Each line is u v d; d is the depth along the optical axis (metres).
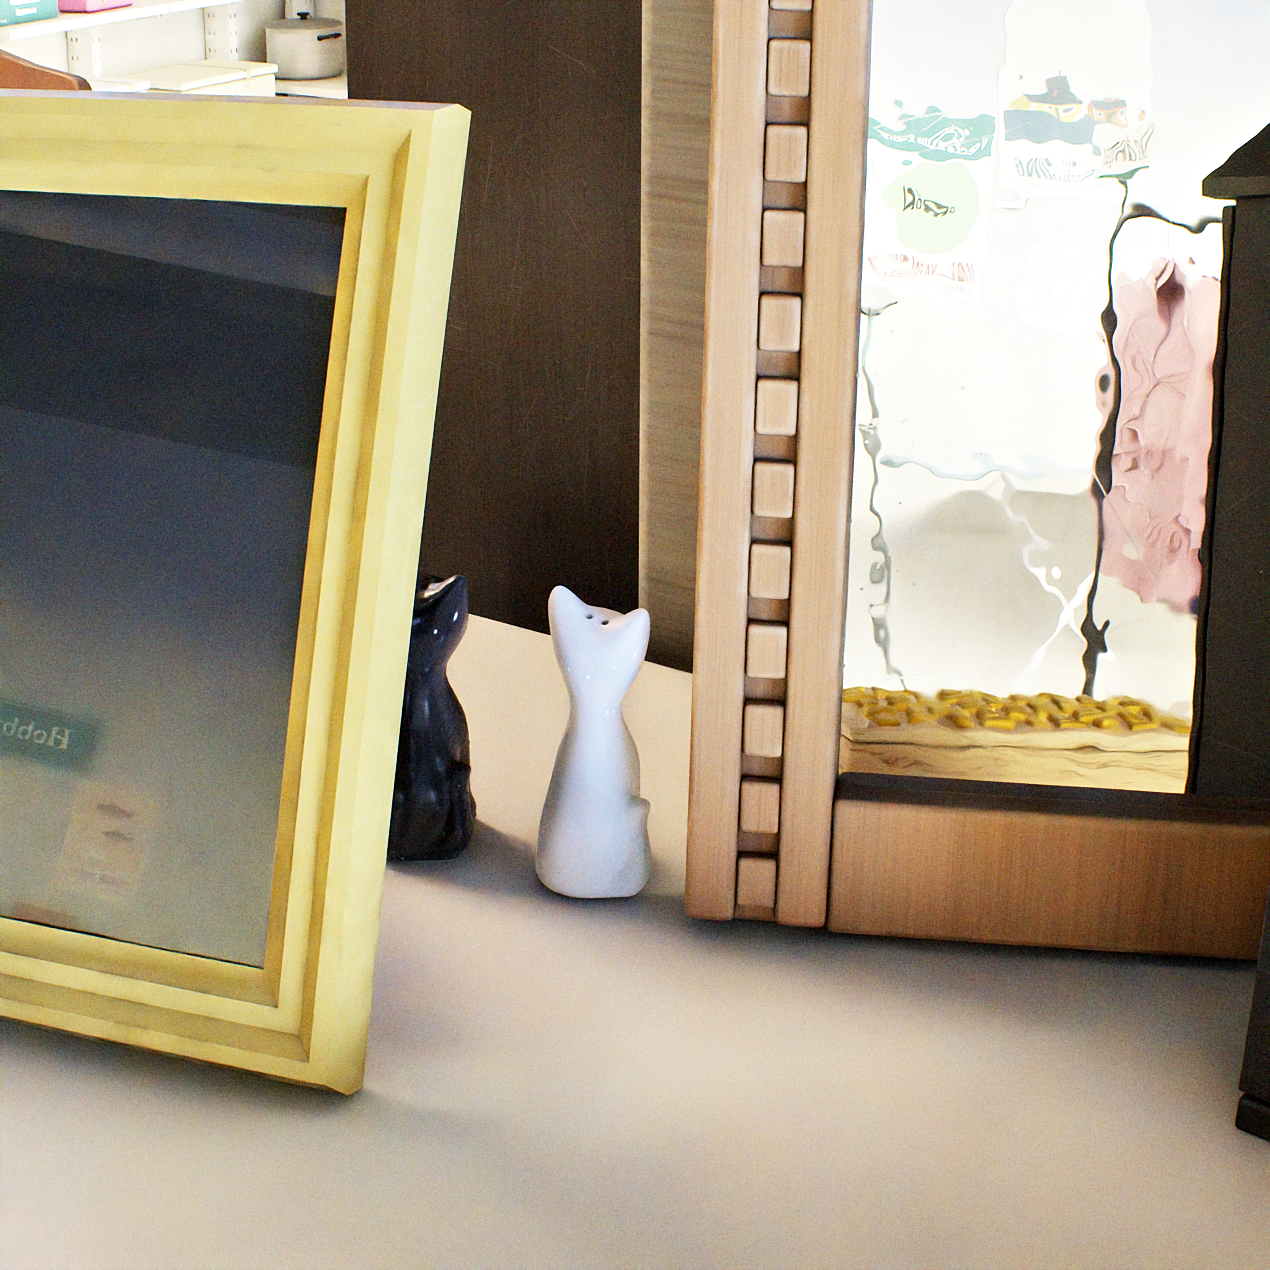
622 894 0.817
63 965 0.719
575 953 0.786
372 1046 0.730
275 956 0.704
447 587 0.812
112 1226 0.638
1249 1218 0.642
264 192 0.704
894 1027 0.742
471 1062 0.722
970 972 0.774
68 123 0.714
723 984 0.767
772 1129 0.688
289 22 6.246
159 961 0.716
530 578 1.173
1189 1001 0.754
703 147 0.960
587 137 1.064
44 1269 0.618
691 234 0.978
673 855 0.853
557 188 1.084
